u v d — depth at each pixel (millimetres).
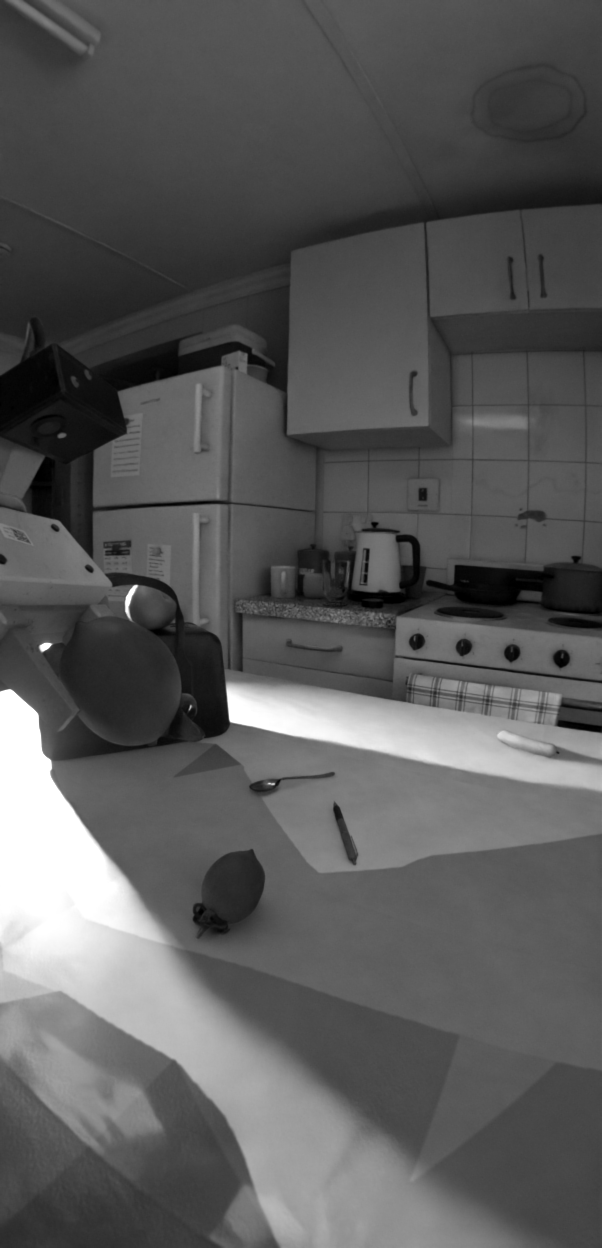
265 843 560
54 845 519
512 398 1563
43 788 648
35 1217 145
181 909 438
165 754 794
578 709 1038
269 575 1705
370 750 832
